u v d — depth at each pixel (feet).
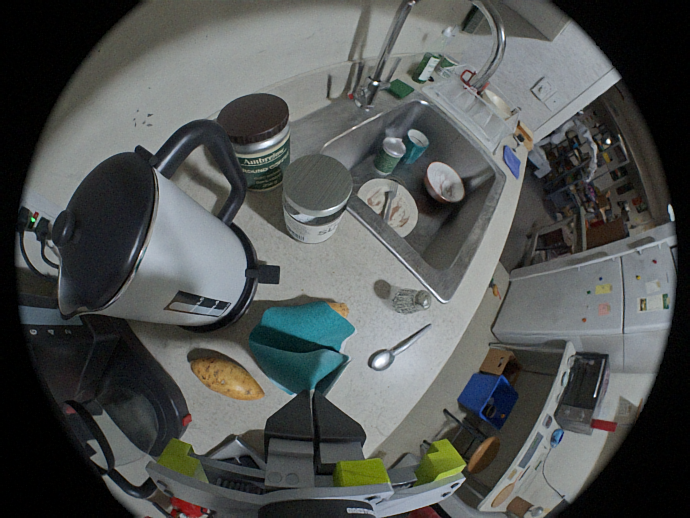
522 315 3.922
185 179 0.932
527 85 1.772
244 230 0.995
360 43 1.029
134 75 0.297
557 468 1.293
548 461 1.612
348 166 1.805
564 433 1.809
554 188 6.786
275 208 1.058
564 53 0.843
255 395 0.740
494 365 4.027
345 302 1.034
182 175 0.891
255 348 0.716
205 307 0.582
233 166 0.610
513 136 2.068
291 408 0.345
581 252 3.027
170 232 0.346
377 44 1.130
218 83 0.666
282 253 1.016
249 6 0.381
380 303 1.074
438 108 1.660
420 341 1.077
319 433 0.277
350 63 1.128
